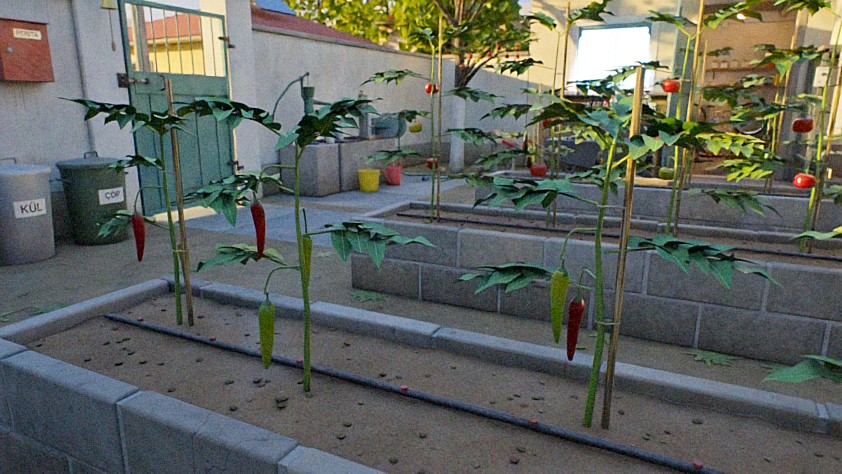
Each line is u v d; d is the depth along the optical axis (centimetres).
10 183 301.2
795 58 190.6
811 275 183.9
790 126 647.3
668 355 200.8
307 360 109.5
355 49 651.3
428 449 92.5
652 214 356.8
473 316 237.3
